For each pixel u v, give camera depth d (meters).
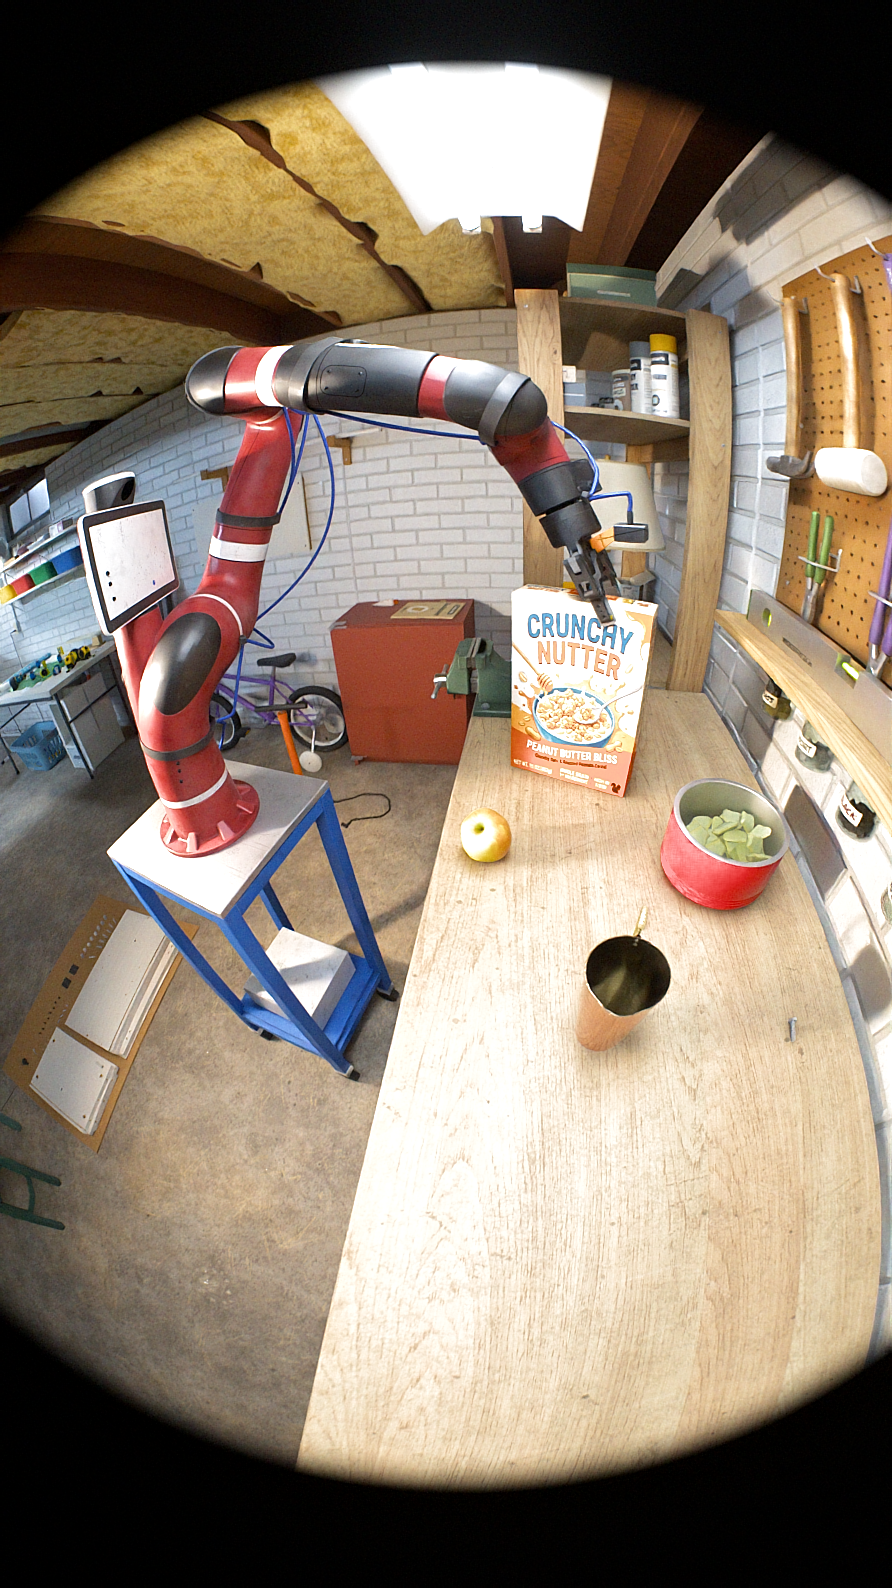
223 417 1.618
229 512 0.588
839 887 0.479
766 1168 0.253
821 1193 0.203
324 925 1.579
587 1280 0.201
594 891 0.575
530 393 0.354
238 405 0.397
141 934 1.418
